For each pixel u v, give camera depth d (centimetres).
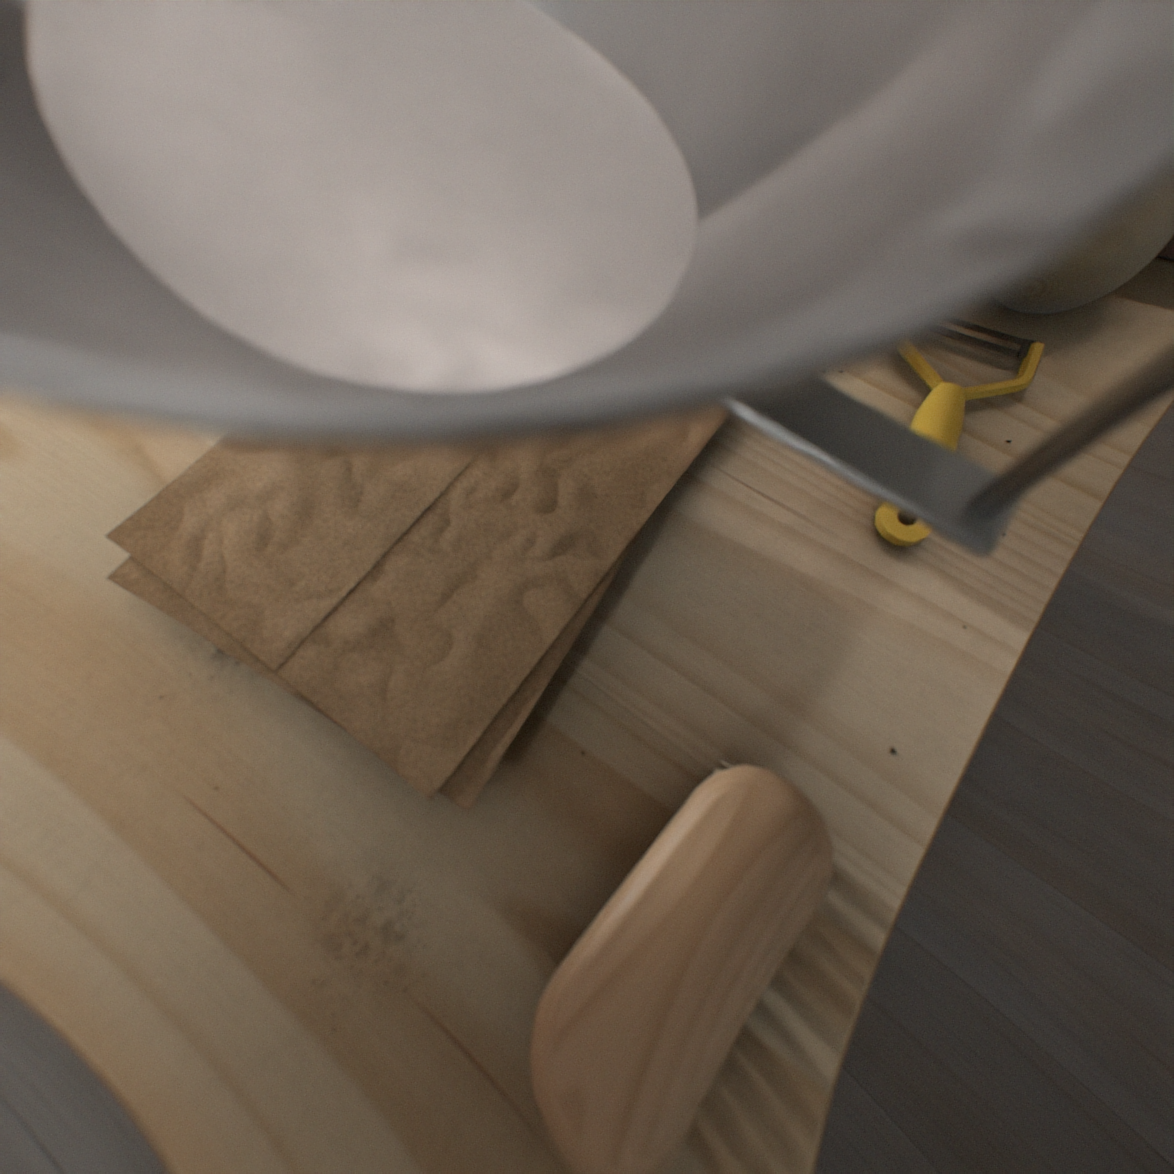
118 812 25.3
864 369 33.3
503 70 18.8
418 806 25.3
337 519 27.9
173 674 27.2
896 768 25.9
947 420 30.2
